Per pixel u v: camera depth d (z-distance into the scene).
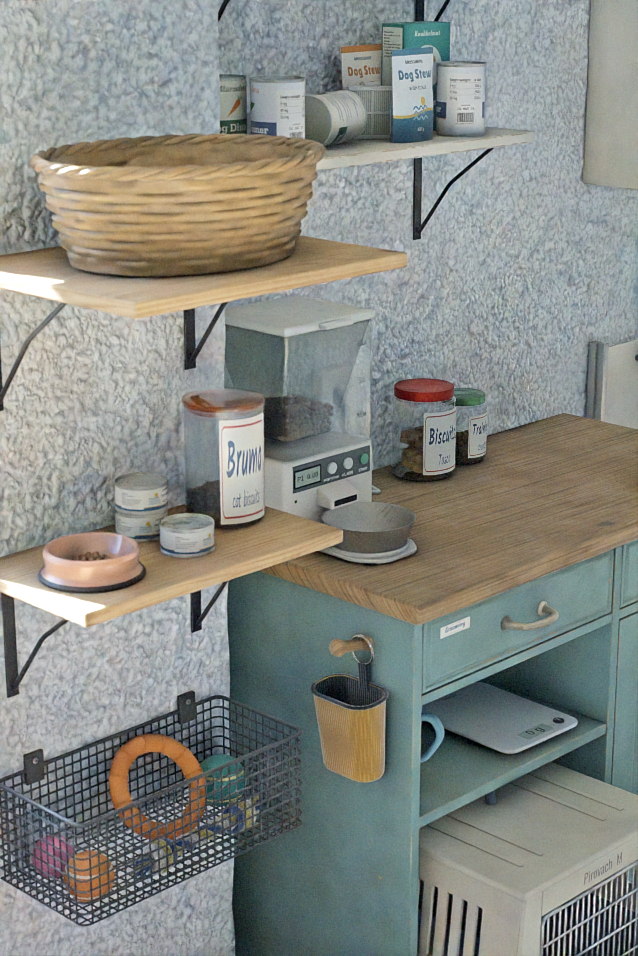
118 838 2.492
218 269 2.057
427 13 2.981
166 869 2.379
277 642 2.723
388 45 2.856
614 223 3.469
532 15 3.172
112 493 2.395
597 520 2.835
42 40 2.171
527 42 3.177
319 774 2.718
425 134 2.782
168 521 2.308
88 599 2.134
